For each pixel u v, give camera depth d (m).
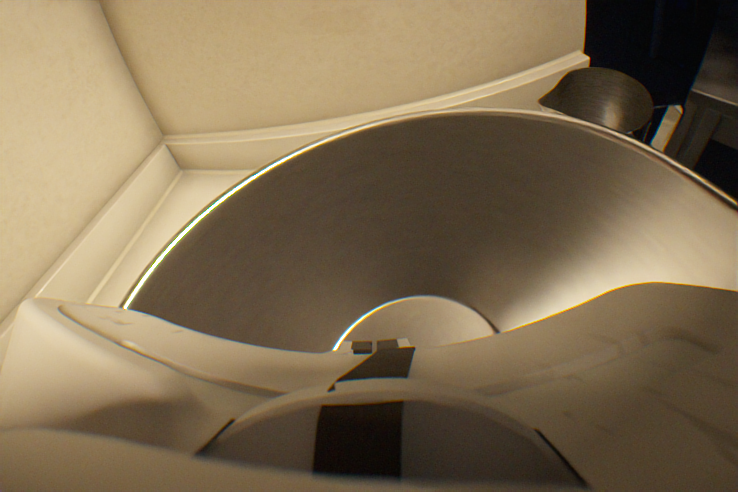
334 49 0.279
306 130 0.308
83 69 0.301
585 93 0.130
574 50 0.196
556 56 0.206
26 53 0.232
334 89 0.294
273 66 0.305
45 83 0.246
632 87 0.085
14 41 0.221
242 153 0.339
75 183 0.239
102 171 0.279
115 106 0.333
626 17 0.993
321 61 0.287
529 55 0.218
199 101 0.352
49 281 0.144
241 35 0.303
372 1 0.254
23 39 0.232
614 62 0.826
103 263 0.208
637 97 0.079
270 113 0.327
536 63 0.217
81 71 0.297
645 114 0.068
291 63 0.298
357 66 0.278
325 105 0.303
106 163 0.289
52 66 0.260
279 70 0.304
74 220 0.217
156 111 0.385
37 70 0.241
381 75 0.274
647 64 0.619
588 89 0.127
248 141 0.329
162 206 0.317
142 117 0.373
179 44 0.331
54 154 0.229
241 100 0.332
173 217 0.292
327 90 0.296
